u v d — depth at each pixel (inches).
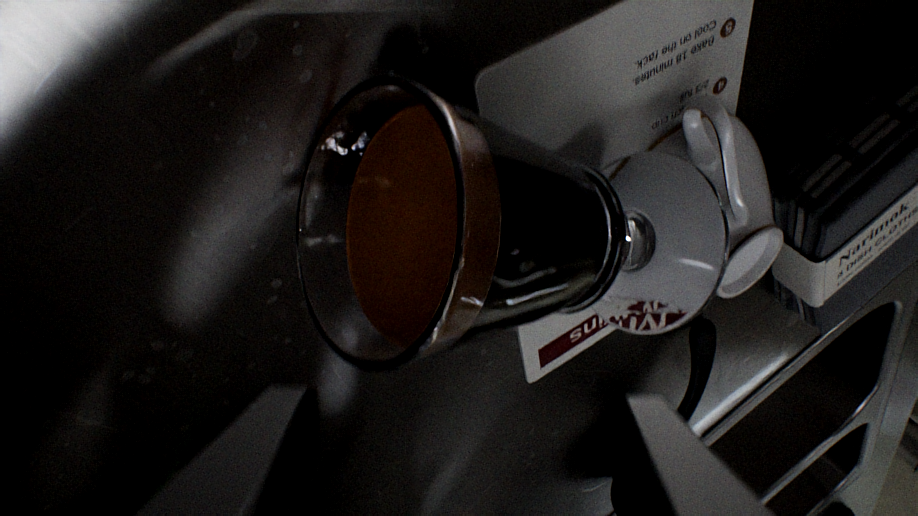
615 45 10.99
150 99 7.76
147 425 10.73
